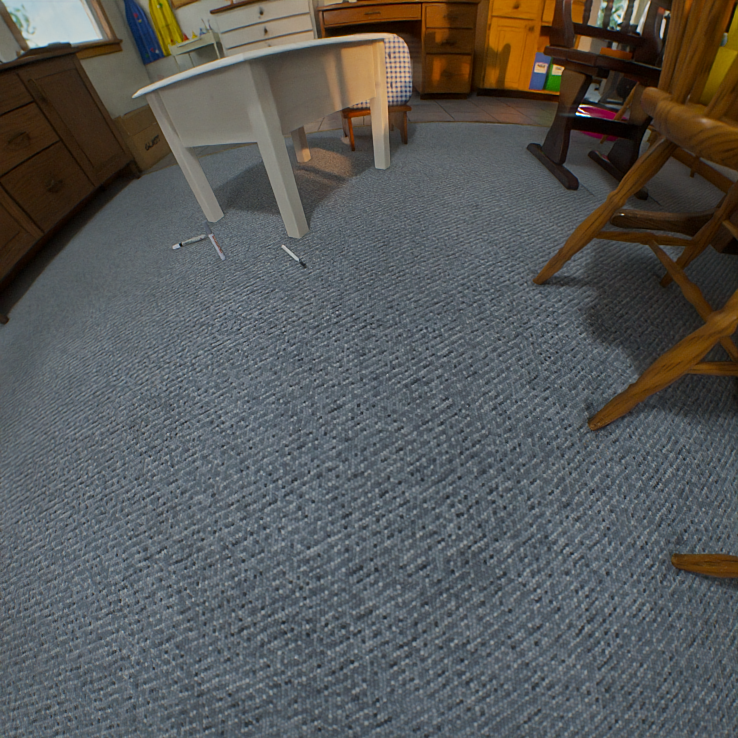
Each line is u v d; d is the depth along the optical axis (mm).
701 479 381
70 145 994
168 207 1137
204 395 556
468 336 589
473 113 1654
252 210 983
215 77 495
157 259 877
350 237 814
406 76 1036
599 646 283
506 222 821
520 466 441
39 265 1070
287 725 260
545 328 589
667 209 894
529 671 281
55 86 827
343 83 697
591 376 517
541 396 504
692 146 194
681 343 307
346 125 1219
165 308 721
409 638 322
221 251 791
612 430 455
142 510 430
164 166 1613
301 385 553
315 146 1360
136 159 1583
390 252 759
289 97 577
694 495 370
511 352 561
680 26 198
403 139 1262
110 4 1212
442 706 269
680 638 262
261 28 1490
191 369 595
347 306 658
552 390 509
